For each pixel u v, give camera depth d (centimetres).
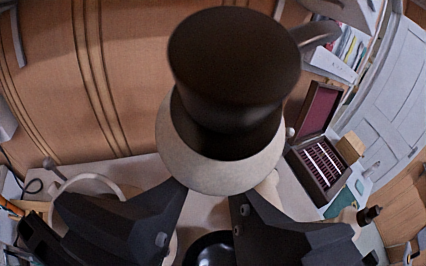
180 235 20.0
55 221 5.2
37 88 10.6
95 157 26.6
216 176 5.5
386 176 69.9
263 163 5.8
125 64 17.3
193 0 14.3
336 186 29.4
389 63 53.6
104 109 20.7
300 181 34.5
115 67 16.8
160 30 16.0
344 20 12.7
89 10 9.3
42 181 16.0
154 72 20.3
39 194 13.6
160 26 15.6
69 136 19.7
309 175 31.6
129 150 30.1
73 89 15.2
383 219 71.5
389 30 40.1
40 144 16.2
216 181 5.7
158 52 18.3
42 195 14.0
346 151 40.4
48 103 13.4
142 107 23.8
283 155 40.7
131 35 14.8
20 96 8.4
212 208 24.8
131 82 19.7
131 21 13.4
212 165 5.2
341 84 47.1
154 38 16.5
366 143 95.2
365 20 7.6
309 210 26.2
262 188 22.0
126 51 16.0
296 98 40.1
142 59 18.0
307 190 32.1
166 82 22.4
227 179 5.6
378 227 74.3
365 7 5.9
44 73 10.3
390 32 39.8
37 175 16.0
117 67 17.0
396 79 51.7
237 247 6.3
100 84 17.3
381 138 77.3
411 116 42.1
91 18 10.2
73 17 8.6
